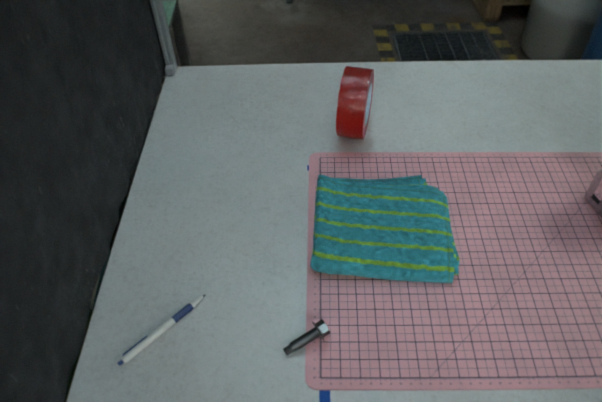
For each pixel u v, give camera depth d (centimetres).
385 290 74.4
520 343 68.2
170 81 112.1
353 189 84.2
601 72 111.5
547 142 96.0
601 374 64.9
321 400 64.0
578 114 101.6
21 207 56.3
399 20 278.5
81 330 69.7
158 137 99.3
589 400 63.0
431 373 65.8
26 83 57.3
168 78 112.9
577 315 70.8
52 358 62.5
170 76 113.4
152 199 88.2
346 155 94.1
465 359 66.9
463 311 71.8
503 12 282.9
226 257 79.5
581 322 70.0
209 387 65.5
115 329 71.4
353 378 65.6
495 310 71.7
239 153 95.6
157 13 105.0
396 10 286.0
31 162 59.1
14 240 54.2
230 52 259.4
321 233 77.8
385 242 76.7
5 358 52.2
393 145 96.2
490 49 257.8
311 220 83.8
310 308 72.7
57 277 63.9
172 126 101.5
